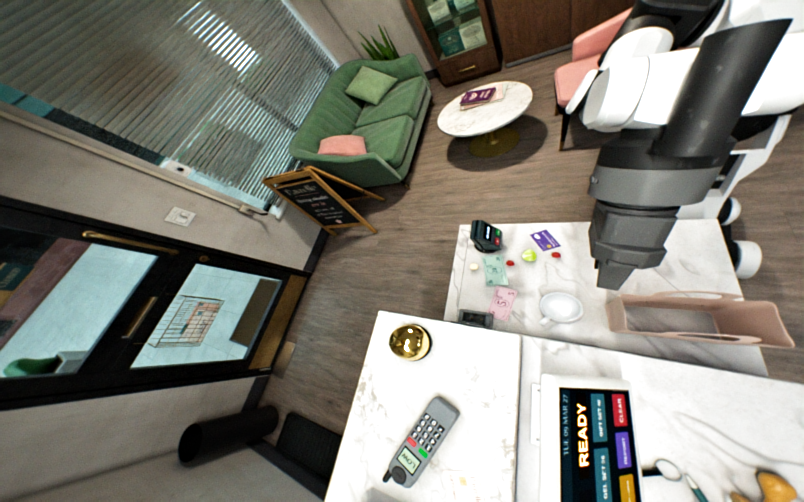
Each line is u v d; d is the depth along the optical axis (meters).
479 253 0.904
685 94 0.181
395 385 0.496
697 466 0.411
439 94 2.833
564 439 0.312
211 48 1.707
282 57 2.152
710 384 0.446
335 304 2.016
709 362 0.546
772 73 0.176
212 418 1.634
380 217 2.279
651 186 0.227
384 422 0.472
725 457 0.404
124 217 1.316
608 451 0.340
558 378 0.339
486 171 2.002
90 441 1.211
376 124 2.309
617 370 0.507
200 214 1.596
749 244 1.008
